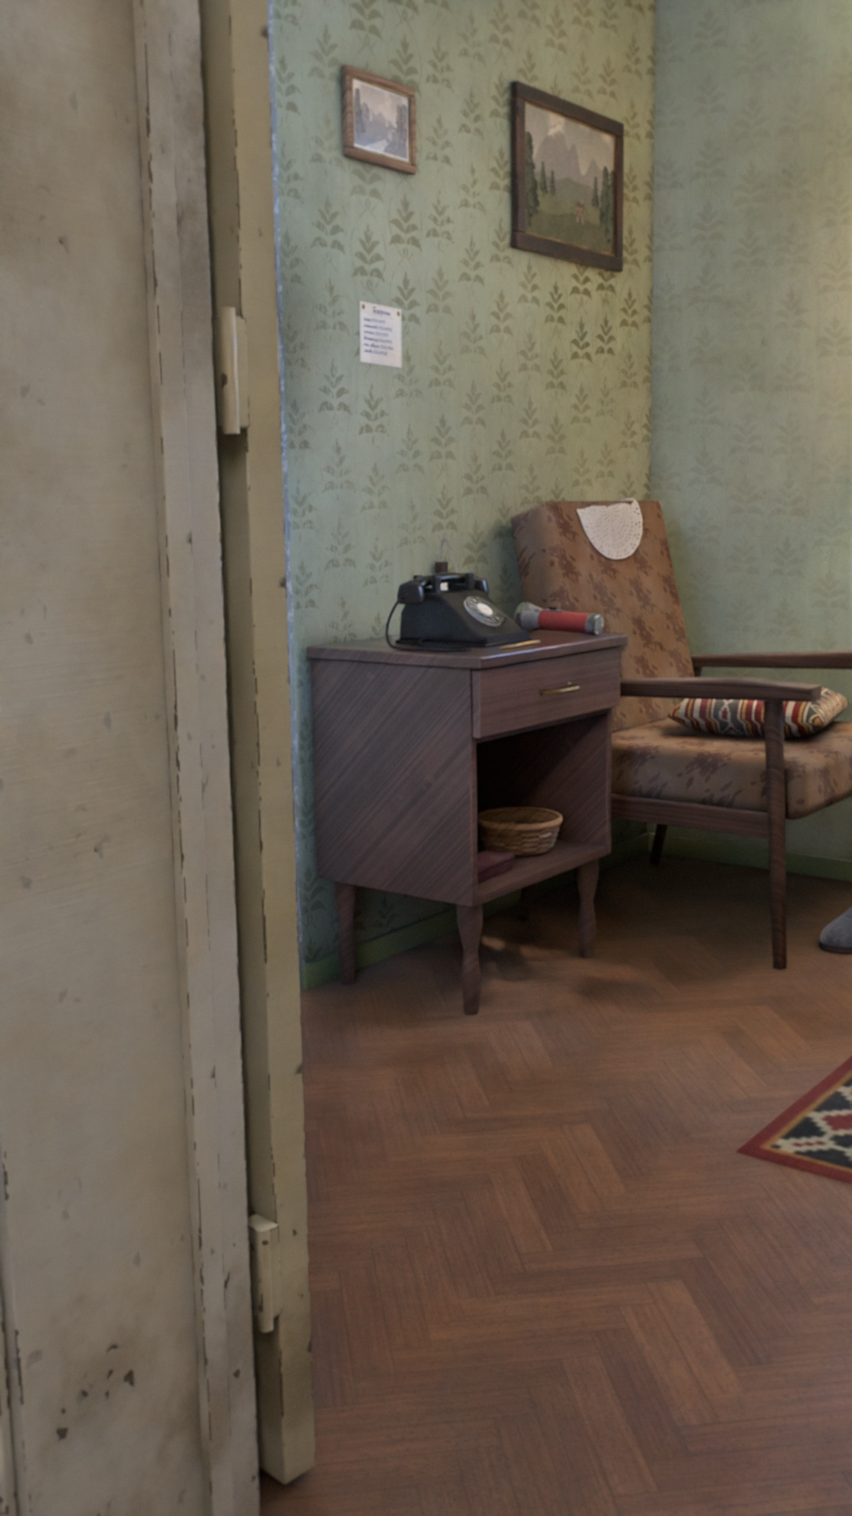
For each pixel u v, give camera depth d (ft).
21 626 3.394
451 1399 5.008
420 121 9.494
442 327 9.883
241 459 3.993
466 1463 4.670
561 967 9.697
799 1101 7.435
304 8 8.542
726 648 12.206
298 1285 4.466
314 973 9.361
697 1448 4.727
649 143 11.873
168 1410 4.031
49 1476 3.703
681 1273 5.806
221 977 4.043
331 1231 6.189
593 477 11.647
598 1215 6.293
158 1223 3.933
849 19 10.841
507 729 8.563
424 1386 5.084
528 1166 6.772
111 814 3.667
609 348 11.663
